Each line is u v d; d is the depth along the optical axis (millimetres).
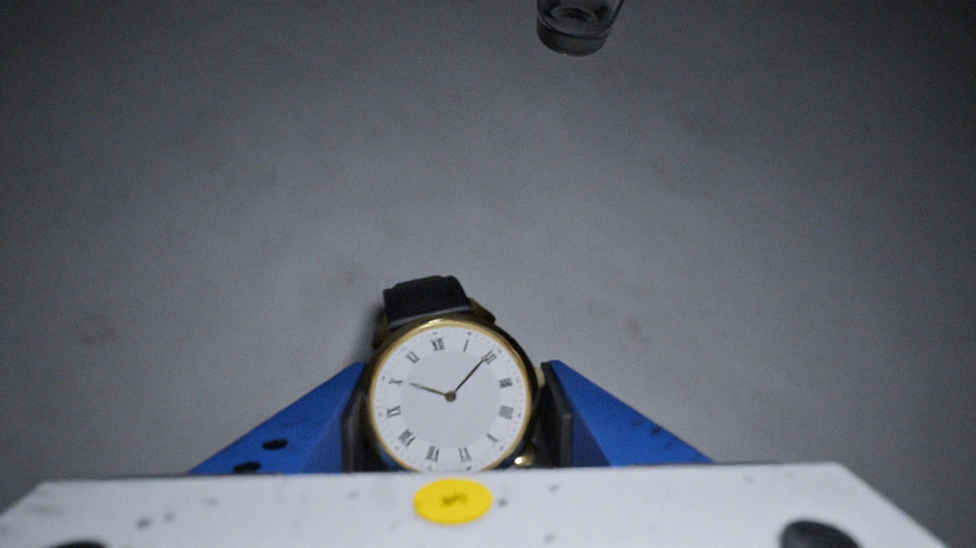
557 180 248
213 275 214
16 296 205
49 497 54
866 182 260
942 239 247
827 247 241
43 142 238
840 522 52
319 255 222
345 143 249
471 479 58
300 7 289
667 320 219
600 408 112
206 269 215
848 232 246
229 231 224
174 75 261
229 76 263
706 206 247
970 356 221
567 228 236
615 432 100
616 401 116
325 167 242
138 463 181
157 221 224
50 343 197
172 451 183
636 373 208
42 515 52
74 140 240
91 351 197
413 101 264
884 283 234
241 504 54
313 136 250
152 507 53
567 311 218
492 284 221
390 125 256
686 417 201
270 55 272
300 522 51
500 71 278
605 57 288
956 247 246
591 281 225
